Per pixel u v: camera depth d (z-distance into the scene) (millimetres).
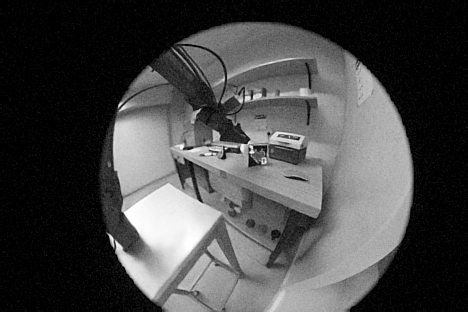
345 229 230
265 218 1039
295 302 367
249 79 722
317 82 469
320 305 272
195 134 892
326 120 596
